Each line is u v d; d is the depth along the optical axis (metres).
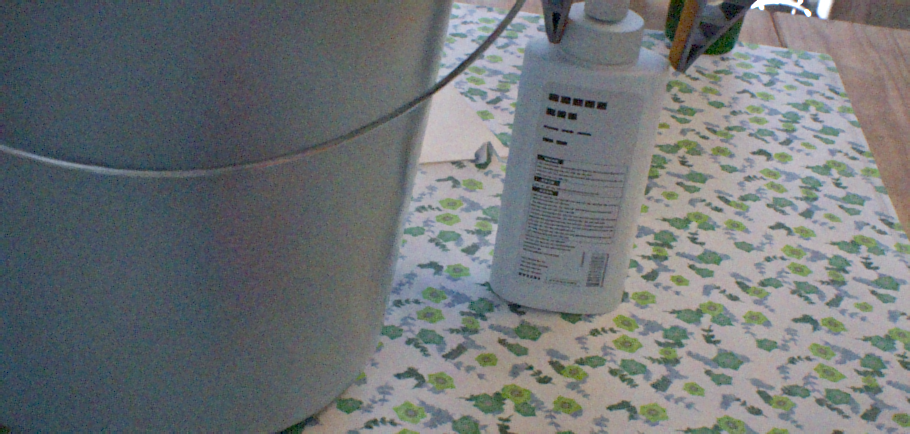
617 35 0.599
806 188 0.828
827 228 0.785
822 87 0.973
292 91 0.455
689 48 0.610
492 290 0.684
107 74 0.431
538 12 1.043
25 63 0.432
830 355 0.669
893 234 0.789
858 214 0.806
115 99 0.437
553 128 0.622
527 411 0.601
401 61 0.488
